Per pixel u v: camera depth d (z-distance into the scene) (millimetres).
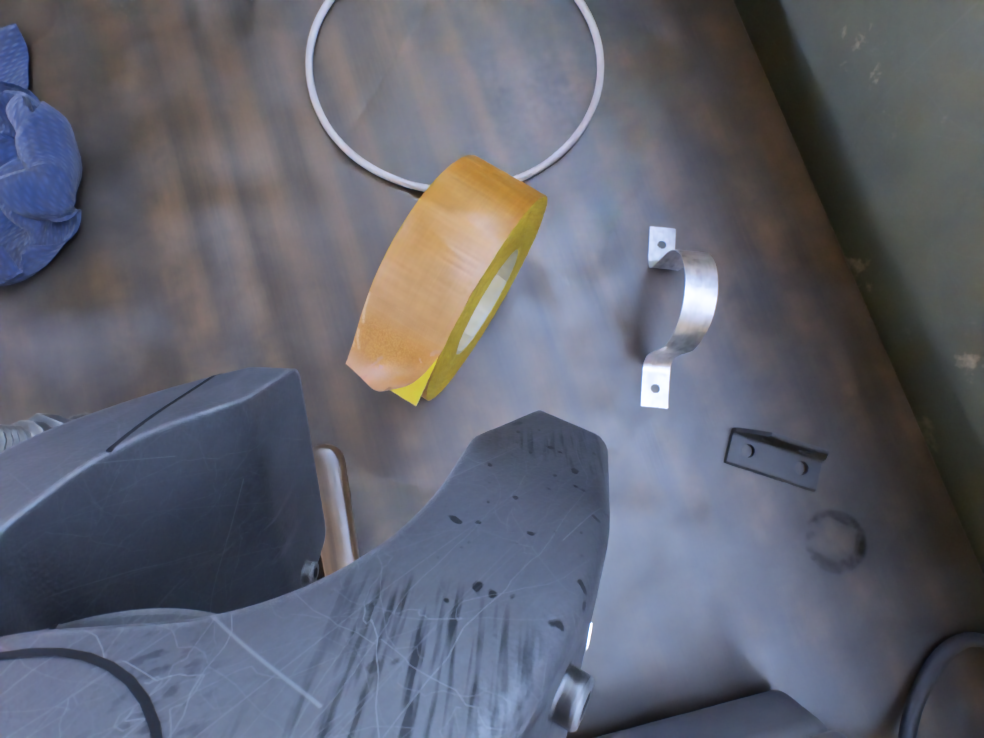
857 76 358
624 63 375
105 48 371
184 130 362
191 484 90
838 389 340
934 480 332
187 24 375
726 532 325
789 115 427
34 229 329
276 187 357
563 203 358
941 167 322
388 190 357
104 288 344
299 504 128
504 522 65
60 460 71
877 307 399
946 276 339
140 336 339
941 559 324
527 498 71
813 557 323
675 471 330
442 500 68
